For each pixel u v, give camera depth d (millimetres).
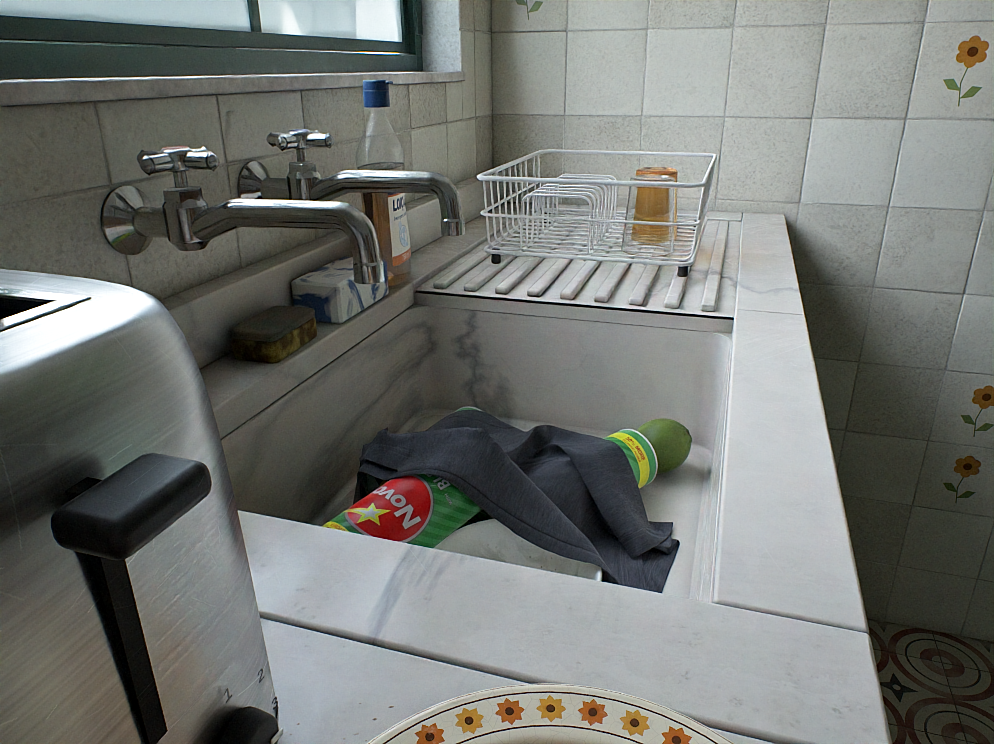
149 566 210
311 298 795
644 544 697
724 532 435
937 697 1418
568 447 752
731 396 614
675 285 930
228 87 710
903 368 1405
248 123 757
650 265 1024
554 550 584
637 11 1322
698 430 896
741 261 1037
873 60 1238
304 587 392
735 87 1318
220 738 249
